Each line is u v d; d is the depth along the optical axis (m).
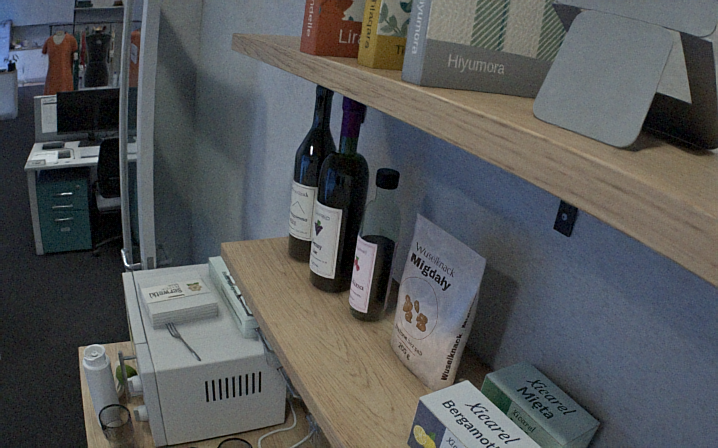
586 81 0.290
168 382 1.003
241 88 1.591
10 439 1.824
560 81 0.302
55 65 5.118
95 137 3.877
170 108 2.265
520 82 0.409
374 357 0.664
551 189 0.254
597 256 0.510
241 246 0.902
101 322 2.844
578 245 0.532
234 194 1.742
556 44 0.412
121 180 2.176
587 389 0.526
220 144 1.880
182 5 2.079
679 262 0.190
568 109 0.293
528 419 0.486
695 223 0.182
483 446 0.439
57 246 3.433
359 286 0.715
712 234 0.174
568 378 0.552
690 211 0.183
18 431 1.888
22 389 2.147
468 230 0.697
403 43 0.440
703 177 0.246
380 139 0.876
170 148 2.347
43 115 3.549
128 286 1.246
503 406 0.519
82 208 3.436
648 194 0.202
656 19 0.268
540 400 0.508
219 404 1.095
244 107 1.571
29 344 2.480
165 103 2.242
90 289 3.140
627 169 0.218
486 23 0.367
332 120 1.031
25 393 2.129
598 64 0.288
